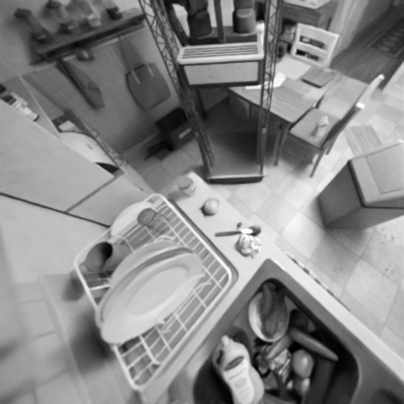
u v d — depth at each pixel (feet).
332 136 4.180
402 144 3.089
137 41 4.638
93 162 2.850
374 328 3.863
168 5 3.593
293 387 1.894
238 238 2.175
